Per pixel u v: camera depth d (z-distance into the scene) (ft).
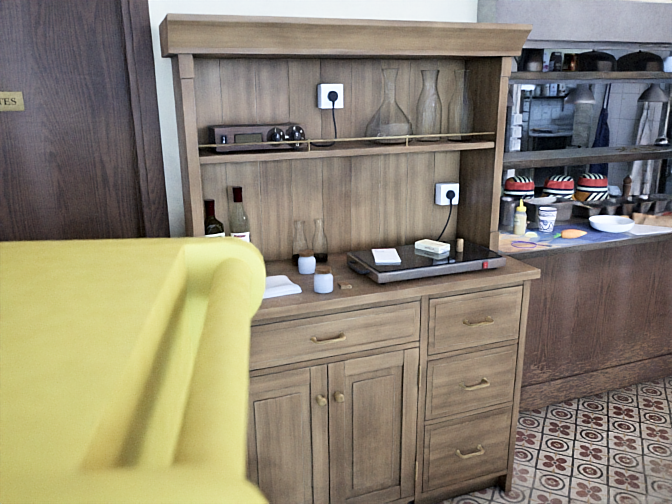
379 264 6.400
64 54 6.175
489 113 6.971
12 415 1.684
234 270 3.367
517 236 8.744
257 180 6.794
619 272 9.454
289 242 7.142
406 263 6.424
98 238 6.794
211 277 3.625
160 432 2.598
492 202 7.121
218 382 2.084
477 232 7.490
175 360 3.089
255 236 6.967
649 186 18.163
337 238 7.358
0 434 1.591
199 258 3.581
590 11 7.446
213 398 1.973
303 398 6.130
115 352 2.092
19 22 5.956
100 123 6.476
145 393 2.302
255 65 6.440
